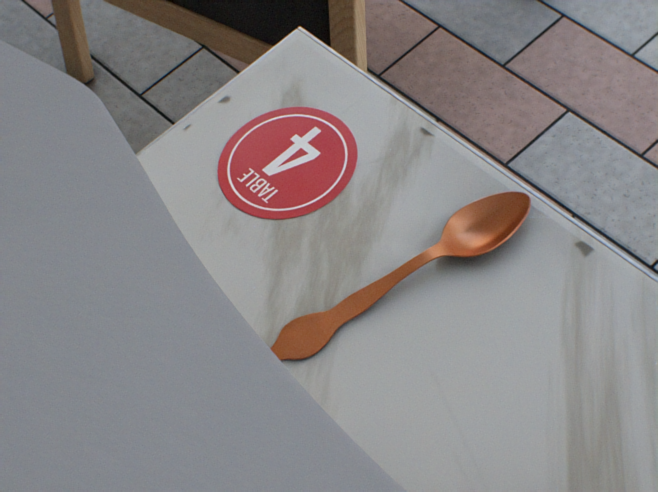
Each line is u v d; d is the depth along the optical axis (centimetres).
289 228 56.0
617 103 151.1
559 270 52.6
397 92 157.8
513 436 49.0
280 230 56.0
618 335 50.5
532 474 48.1
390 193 56.0
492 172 55.7
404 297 53.1
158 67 166.6
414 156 56.9
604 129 149.5
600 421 48.8
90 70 166.2
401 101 58.8
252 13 140.0
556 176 147.1
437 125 57.7
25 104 5.7
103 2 174.8
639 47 155.2
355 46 132.5
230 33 143.3
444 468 48.8
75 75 166.6
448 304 52.6
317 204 56.3
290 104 59.7
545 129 151.0
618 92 152.0
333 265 54.6
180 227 57.0
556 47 157.2
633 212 142.8
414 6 164.8
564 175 147.0
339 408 50.9
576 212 144.1
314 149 58.0
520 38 158.9
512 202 54.0
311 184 57.0
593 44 156.5
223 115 60.0
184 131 59.9
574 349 50.5
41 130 5.5
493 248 52.9
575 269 52.5
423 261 53.0
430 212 55.2
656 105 150.0
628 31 156.6
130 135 161.2
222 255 55.8
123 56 168.7
